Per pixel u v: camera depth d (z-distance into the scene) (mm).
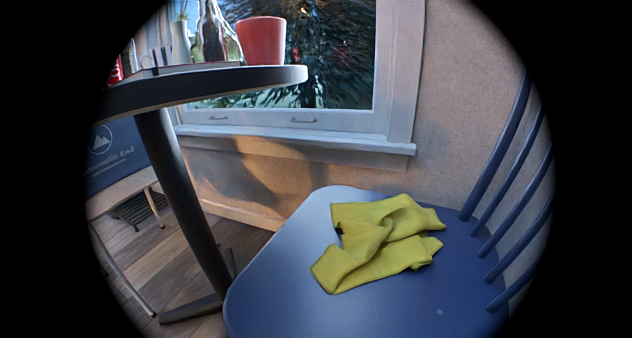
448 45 454
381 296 273
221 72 178
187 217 478
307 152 743
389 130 596
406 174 656
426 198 667
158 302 697
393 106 560
